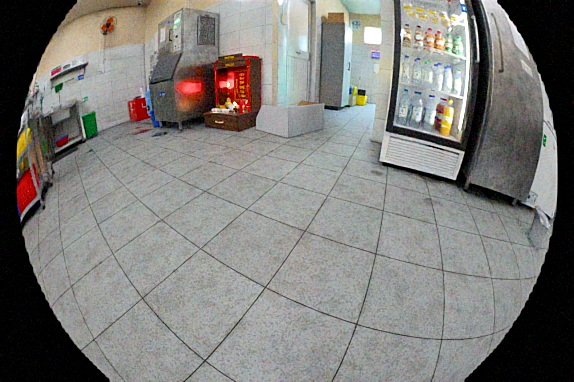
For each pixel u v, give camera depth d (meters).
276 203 0.956
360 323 0.427
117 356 0.207
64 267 0.378
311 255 0.671
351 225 0.812
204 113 2.241
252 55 2.132
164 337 0.344
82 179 1.083
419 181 1.163
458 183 1.134
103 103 2.735
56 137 1.819
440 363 0.224
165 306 0.437
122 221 0.746
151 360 0.260
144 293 0.456
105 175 1.163
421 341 0.325
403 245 0.685
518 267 0.358
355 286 0.544
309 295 0.525
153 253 0.617
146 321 0.370
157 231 0.727
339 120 2.772
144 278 0.508
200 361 0.309
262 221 0.836
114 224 0.716
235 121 2.061
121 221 0.745
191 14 1.700
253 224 0.816
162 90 2.055
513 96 0.525
